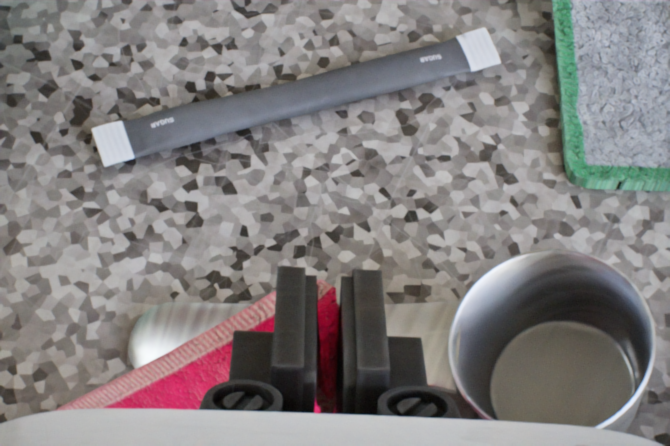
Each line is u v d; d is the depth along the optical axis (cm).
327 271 39.5
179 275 39.2
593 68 42.6
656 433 37.7
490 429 20.4
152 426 20.1
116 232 39.8
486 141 41.9
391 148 41.6
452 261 39.9
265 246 39.8
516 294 37.1
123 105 41.8
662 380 38.5
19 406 37.1
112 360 37.9
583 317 37.9
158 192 40.5
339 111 42.1
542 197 41.1
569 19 42.8
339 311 28.0
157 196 40.4
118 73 42.3
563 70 42.7
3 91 41.8
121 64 42.5
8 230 39.6
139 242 39.7
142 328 37.9
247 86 42.4
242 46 43.1
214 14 43.6
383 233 40.2
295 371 24.2
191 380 31.4
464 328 36.2
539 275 36.7
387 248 40.0
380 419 20.5
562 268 36.4
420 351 26.6
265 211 40.3
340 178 41.0
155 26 43.2
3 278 38.9
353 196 40.7
